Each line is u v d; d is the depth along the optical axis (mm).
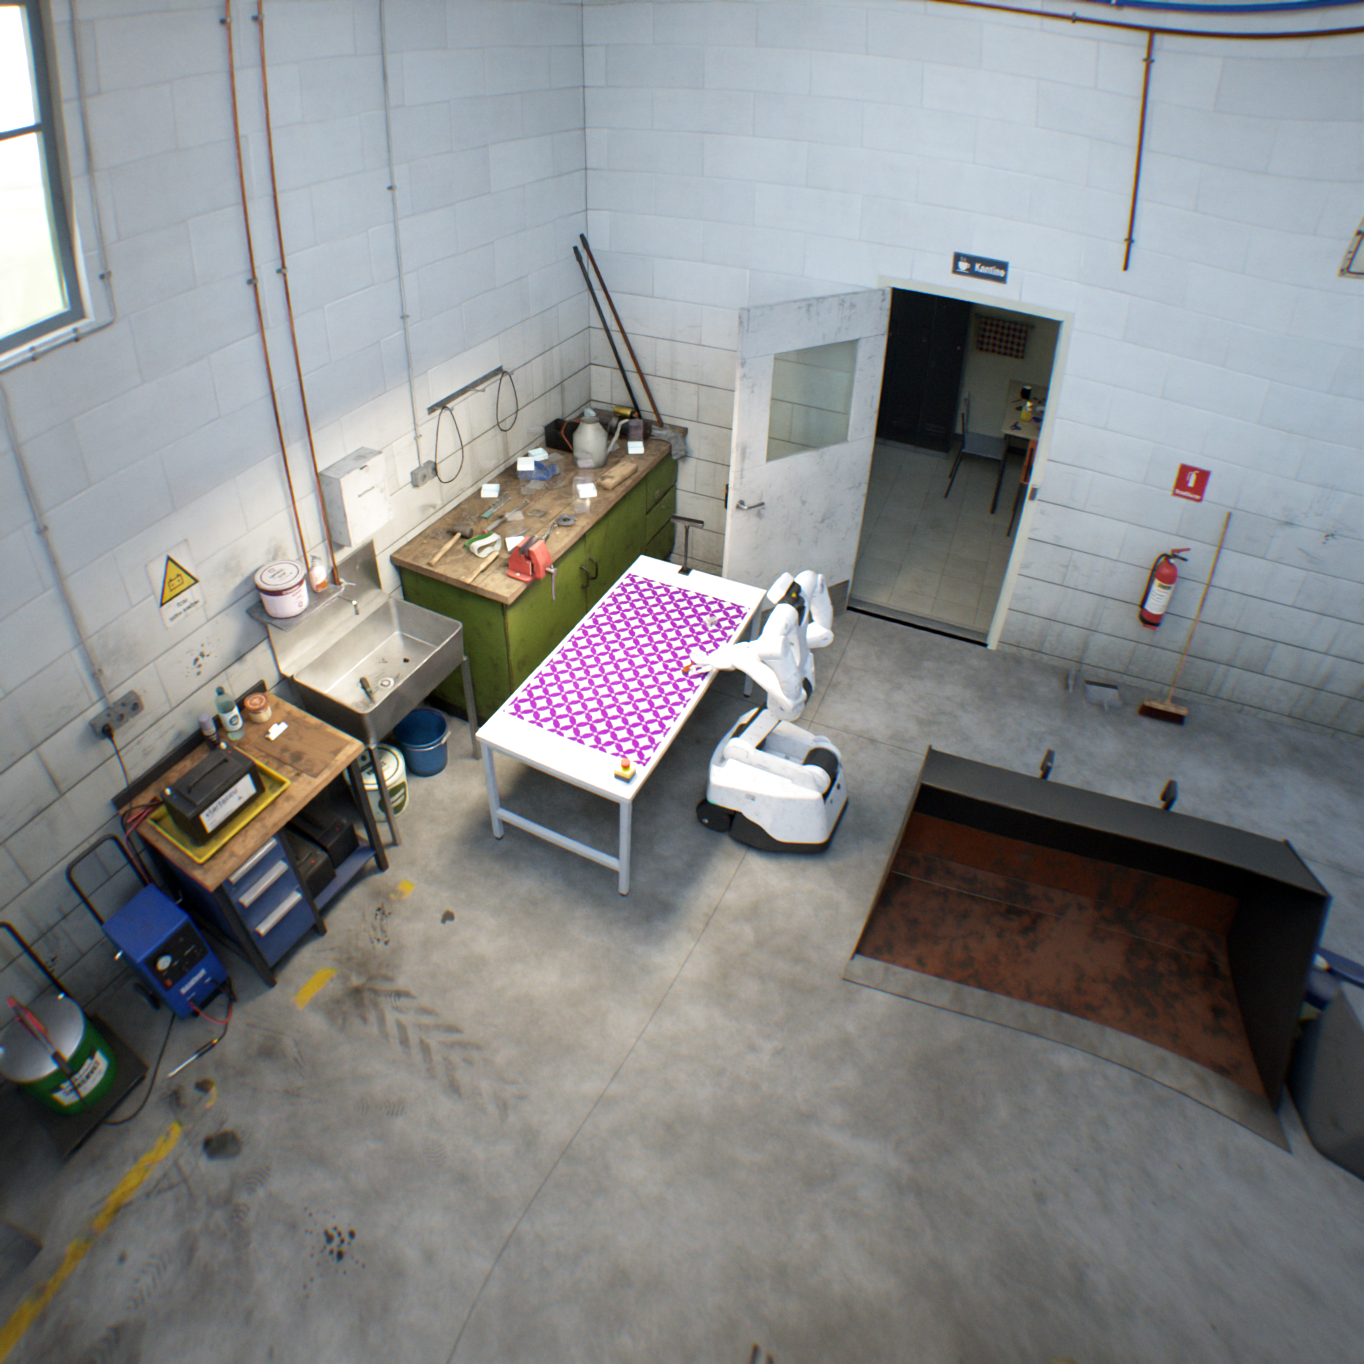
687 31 4121
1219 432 3507
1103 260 3533
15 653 2310
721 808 3611
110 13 2061
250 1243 2059
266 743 3143
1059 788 2986
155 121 2357
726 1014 2878
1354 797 3346
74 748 2572
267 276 2988
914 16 3492
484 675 4129
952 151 3721
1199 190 3103
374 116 3243
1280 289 3059
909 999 2829
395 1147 2363
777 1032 2779
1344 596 3397
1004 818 3259
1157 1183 2121
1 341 2139
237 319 2913
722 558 5537
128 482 2637
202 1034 2703
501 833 3725
